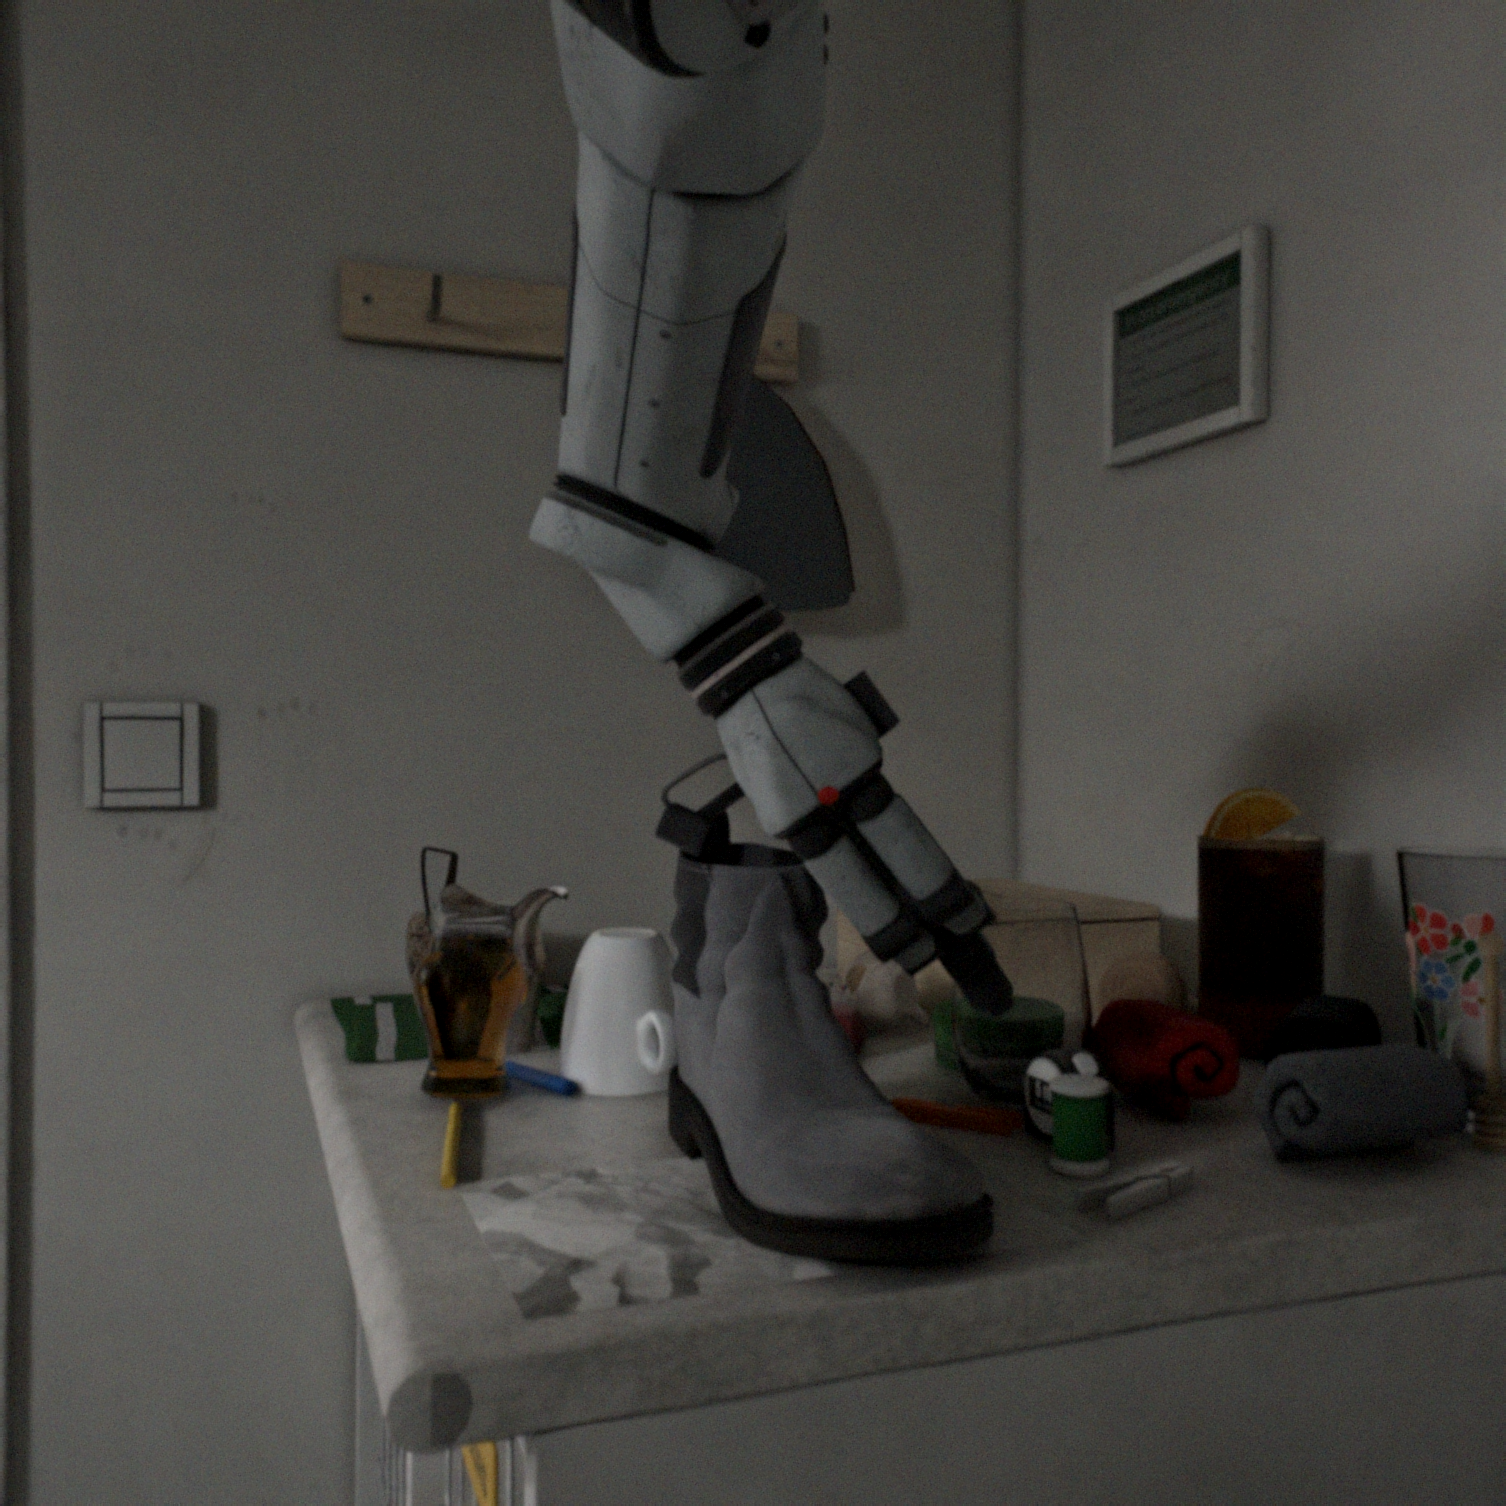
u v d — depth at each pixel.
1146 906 1.094
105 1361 1.108
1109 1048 0.821
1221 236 1.107
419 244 1.184
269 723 1.145
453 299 1.177
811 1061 0.638
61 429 1.091
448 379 1.193
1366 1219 0.621
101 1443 1.108
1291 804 0.947
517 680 1.215
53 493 1.090
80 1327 1.102
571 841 1.233
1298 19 1.030
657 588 0.651
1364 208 0.970
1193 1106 0.810
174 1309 1.125
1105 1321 0.569
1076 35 1.295
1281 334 1.044
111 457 1.104
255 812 1.142
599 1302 0.526
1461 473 0.894
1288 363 1.037
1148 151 1.194
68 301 1.093
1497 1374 0.641
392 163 1.176
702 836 0.692
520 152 1.213
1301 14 1.028
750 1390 0.515
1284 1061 0.696
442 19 1.190
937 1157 0.559
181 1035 1.124
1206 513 1.122
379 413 1.174
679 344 0.517
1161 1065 0.772
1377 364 0.958
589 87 0.422
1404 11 0.940
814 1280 0.548
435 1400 0.476
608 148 0.441
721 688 0.660
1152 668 1.188
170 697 1.119
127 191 1.107
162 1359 1.123
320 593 1.158
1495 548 0.870
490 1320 0.511
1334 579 0.994
